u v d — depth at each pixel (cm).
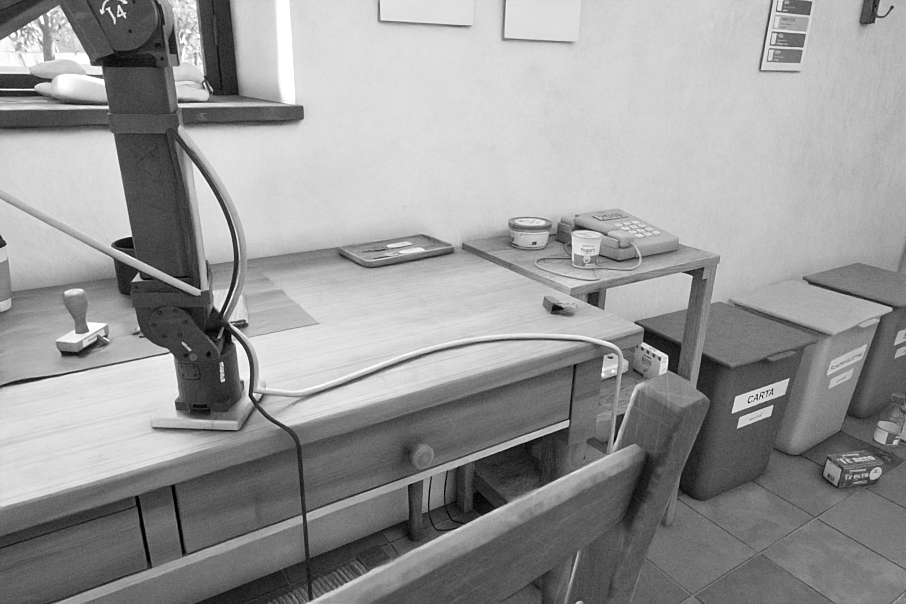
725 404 160.3
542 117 147.5
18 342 81.2
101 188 103.2
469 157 139.8
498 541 31.2
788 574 148.5
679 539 158.8
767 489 178.7
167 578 131.6
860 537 160.9
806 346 168.7
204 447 60.5
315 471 72.2
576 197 160.9
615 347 85.4
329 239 127.9
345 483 75.0
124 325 87.5
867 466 178.6
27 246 100.1
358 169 126.6
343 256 121.2
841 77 208.9
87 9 49.0
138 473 57.1
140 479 57.4
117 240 99.9
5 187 96.2
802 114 203.5
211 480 65.4
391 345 83.4
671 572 148.3
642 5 153.2
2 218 97.2
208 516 66.5
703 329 144.6
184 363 62.5
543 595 109.9
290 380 73.6
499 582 33.7
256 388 66.3
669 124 171.2
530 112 145.2
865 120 225.5
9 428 62.9
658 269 128.4
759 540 159.0
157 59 52.6
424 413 78.3
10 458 58.2
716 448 166.0
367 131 125.1
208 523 66.8
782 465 189.7
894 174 249.9
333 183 124.6
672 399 40.5
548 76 144.8
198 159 55.6
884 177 246.3
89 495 55.3
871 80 219.5
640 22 154.5
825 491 178.3
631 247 132.7
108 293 99.2
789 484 181.0
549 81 145.4
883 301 199.8
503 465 166.2
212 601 137.7
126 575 64.2
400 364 78.1
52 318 89.3
